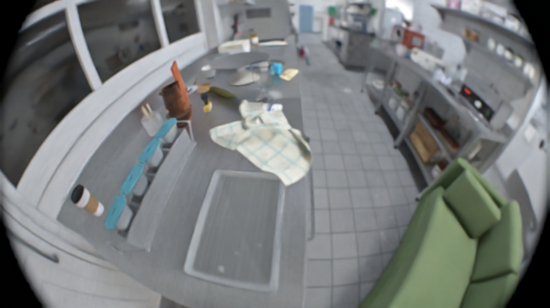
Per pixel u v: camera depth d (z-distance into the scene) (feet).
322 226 3.658
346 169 4.807
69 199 0.731
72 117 0.975
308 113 6.939
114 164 1.416
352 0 10.017
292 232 0.975
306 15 24.729
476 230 1.330
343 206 3.976
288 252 0.883
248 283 0.745
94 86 1.241
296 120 1.784
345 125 6.296
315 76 9.932
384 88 5.803
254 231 0.986
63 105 5.344
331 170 4.822
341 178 4.595
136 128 1.782
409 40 4.509
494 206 1.069
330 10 15.293
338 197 4.177
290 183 1.197
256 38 4.887
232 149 1.497
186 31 3.922
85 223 0.858
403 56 4.972
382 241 3.150
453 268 1.244
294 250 0.890
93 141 1.367
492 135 1.475
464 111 2.051
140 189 0.934
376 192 4.146
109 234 0.854
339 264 2.953
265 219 1.043
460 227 1.717
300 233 0.966
